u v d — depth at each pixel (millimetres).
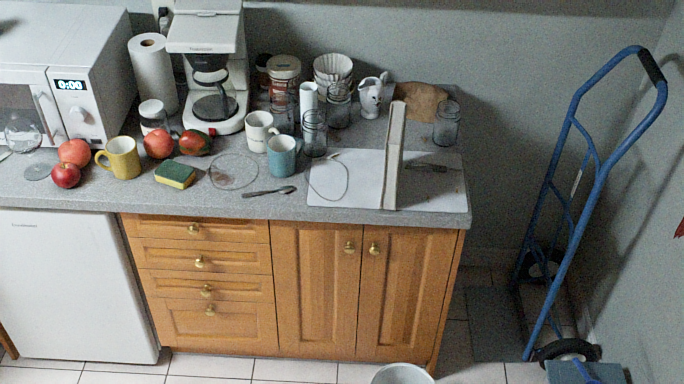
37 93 1743
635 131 1709
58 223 1857
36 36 1812
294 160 1803
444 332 2548
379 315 2115
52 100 1757
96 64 1740
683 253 1807
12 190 1767
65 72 1695
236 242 1899
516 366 2446
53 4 1941
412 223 1747
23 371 2389
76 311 2158
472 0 1959
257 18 2036
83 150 1797
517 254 2730
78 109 1756
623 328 2177
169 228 1873
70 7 1930
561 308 2641
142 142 1922
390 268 1956
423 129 1993
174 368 2411
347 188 1794
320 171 1842
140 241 1914
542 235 2660
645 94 2098
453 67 2125
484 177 2454
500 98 2201
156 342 2384
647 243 2031
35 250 1946
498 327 2561
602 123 2253
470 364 2448
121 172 1781
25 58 1733
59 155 1792
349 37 2067
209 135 1932
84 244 1916
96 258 1959
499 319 2588
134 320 2178
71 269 2002
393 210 1743
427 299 2042
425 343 2214
